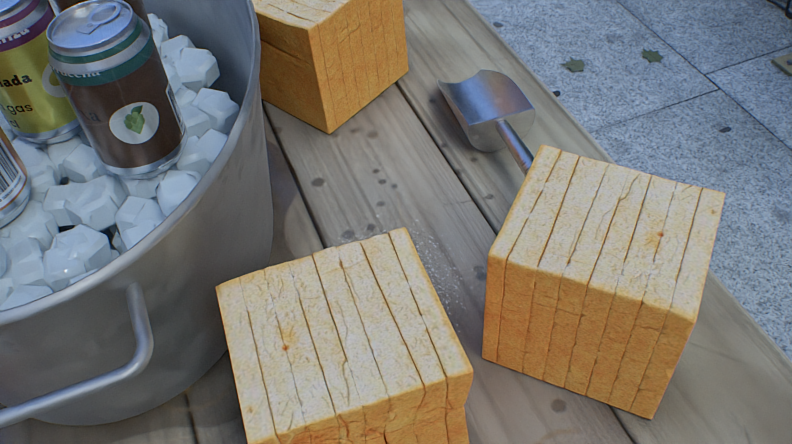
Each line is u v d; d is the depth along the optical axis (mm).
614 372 443
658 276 401
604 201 441
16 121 514
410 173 632
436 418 396
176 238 385
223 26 607
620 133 1923
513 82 653
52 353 381
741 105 1965
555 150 474
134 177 500
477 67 727
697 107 1971
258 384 375
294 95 667
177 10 667
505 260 414
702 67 2089
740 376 479
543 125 661
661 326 393
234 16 566
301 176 639
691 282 398
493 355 491
